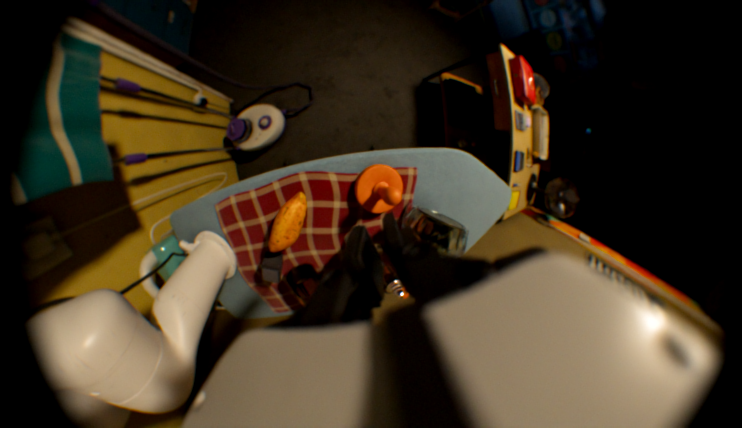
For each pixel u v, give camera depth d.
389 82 0.933
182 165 0.263
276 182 0.234
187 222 0.167
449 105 0.930
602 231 1.230
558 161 2.835
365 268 0.067
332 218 0.298
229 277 0.239
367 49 0.751
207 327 0.240
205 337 0.206
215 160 0.504
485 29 0.783
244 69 0.494
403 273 0.056
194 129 0.295
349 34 0.641
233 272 0.240
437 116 1.172
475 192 0.415
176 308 0.062
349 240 0.079
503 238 0.663
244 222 0.232
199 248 0.163
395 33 0.719
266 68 0.572
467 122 0.980
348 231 0.320
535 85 0.410
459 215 0.423
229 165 0.657
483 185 0.419
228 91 0.517
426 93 1.054
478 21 0.711
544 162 1.530
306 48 0.606
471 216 0.447
